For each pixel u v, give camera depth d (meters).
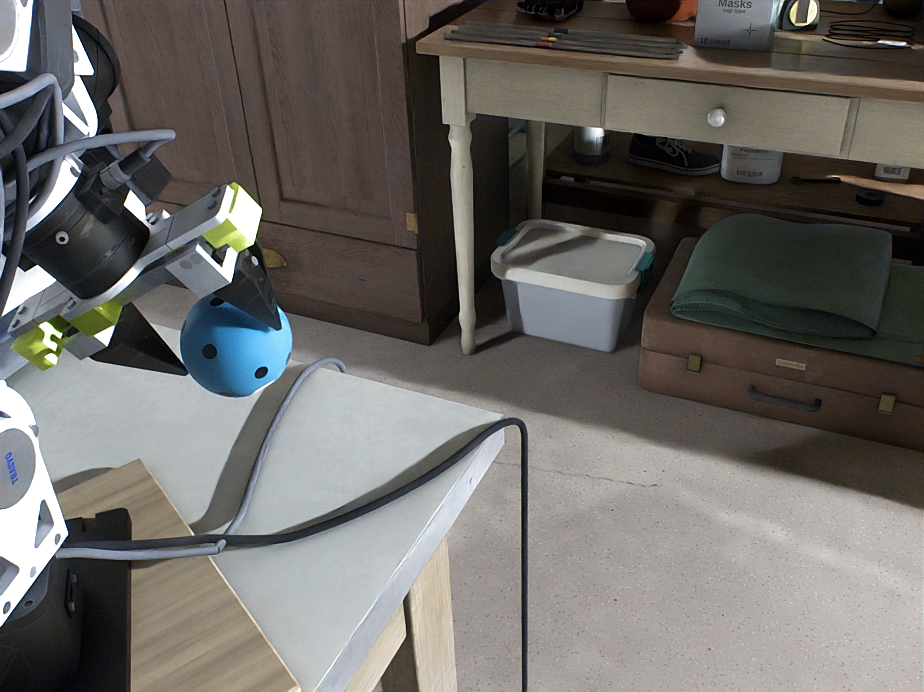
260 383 0.556
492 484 1.850
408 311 2.222
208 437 0.649
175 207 2.390
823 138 1.586
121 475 0.603
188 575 0.527
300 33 1.943
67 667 0.455
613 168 2.649
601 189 2.564
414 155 2.001
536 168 2.405
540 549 1.696
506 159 2.502
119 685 0.455
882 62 1.587
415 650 0.693
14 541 0.422
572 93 1.764
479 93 1.852
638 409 2.041
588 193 2.576
